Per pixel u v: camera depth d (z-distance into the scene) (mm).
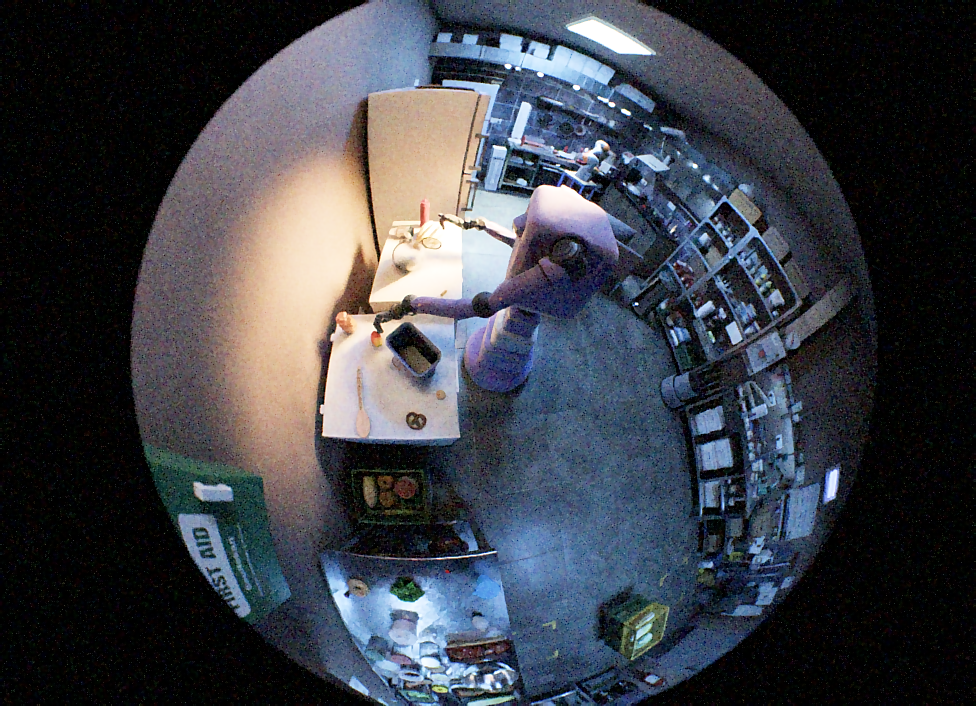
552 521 1470
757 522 851
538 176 3104
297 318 611
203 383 168
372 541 980
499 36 803
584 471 1713
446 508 1355
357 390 777
